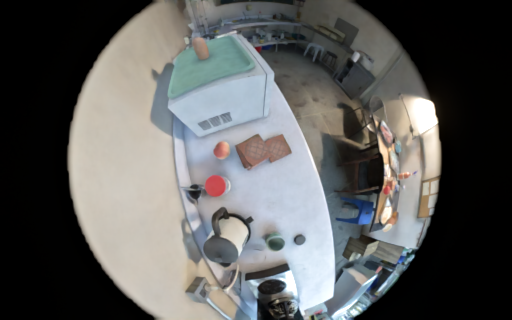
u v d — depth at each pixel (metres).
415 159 0.385
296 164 0.558
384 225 0.526
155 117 0.365
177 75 0.338
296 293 0.317
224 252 0.277
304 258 0.444
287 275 0.362
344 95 1.754
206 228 0.494
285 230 0.489
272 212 0.511
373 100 0.999
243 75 0.319
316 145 1.516
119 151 0.167
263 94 0.422
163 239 0.233
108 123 0.118
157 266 0.142
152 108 0.343
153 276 0.102
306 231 0.483
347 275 0.778
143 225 0.185
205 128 0.522
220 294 0.277
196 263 0.310
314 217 0.497
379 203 0.632
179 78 0.331
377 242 0.694
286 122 0.607
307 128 1.573
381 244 0.610
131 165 0.211
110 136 0.130
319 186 0.531
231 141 0.588
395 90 0.599
